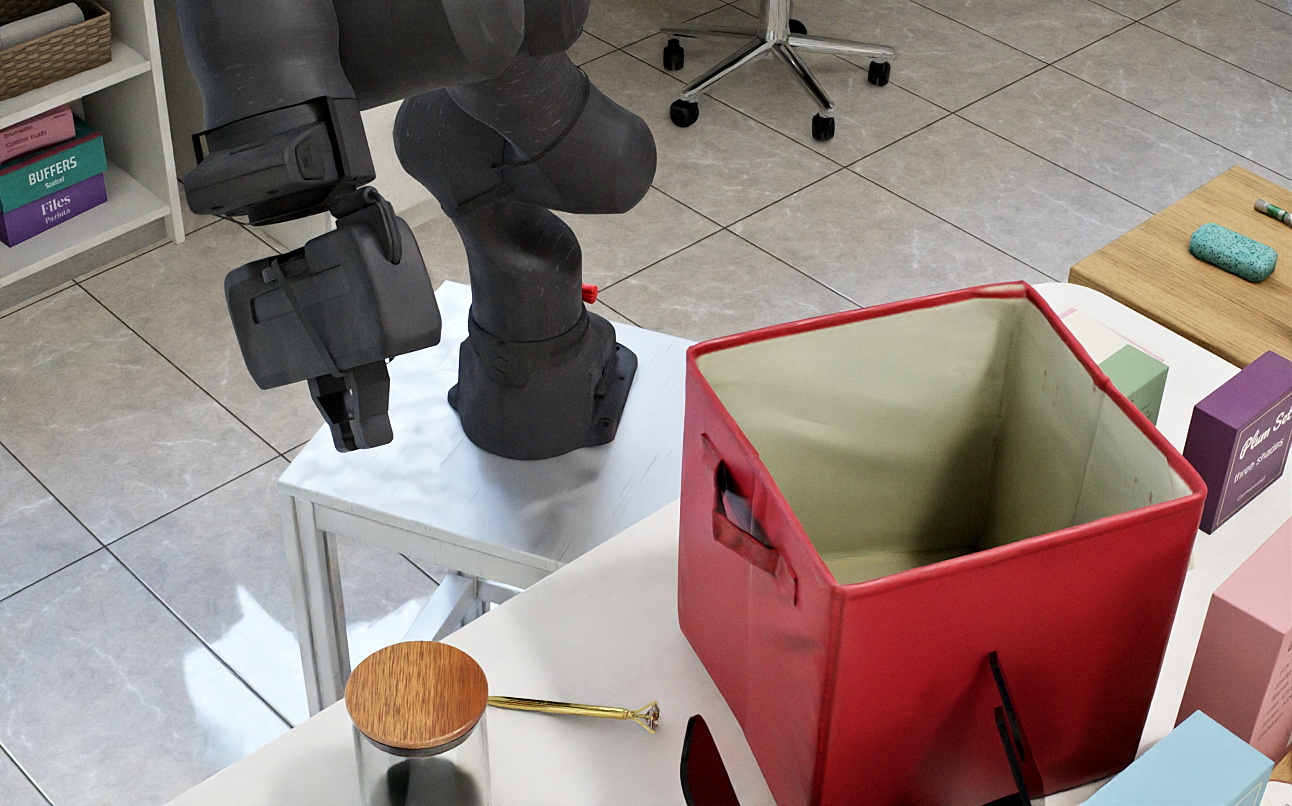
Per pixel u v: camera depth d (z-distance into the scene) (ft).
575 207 6.049
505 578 6.408
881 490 5.155
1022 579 4.182
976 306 4.879
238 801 4.694
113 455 9.501
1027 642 4.325
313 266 3.514
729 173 11.653
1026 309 4.882
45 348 10.174
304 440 9.626
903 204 11.429
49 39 9.872
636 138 5.971
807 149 11.892
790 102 12.340
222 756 8.000
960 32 13.162
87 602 8.689
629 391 6.962
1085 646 4.419
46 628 8.550
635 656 5.119
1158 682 5.070
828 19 13.256
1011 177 11.699
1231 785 3.727
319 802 4.701
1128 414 4.502
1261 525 5.565
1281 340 6.339
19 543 8.982
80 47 10.031
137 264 10.800
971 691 4.360
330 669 7.041
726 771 4.497
